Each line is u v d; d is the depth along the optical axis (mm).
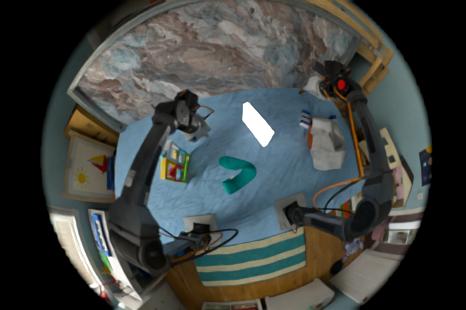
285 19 233
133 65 295
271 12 207
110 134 695
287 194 509
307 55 425
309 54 415
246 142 583
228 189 504
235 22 261
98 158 622
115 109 463
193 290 831
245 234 464
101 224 445
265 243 1056
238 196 513
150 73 386
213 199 511
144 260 84
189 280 892
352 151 559
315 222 264
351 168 528
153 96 529
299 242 1028
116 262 361
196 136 388
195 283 880
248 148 574
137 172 138
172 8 127
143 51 260
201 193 519
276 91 681
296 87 694
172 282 853
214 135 597
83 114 329
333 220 199
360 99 139
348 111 163
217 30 289
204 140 591
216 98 668
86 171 462
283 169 542
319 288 571
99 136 629
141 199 130
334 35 235
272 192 514
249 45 384
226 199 511
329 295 354
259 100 657
